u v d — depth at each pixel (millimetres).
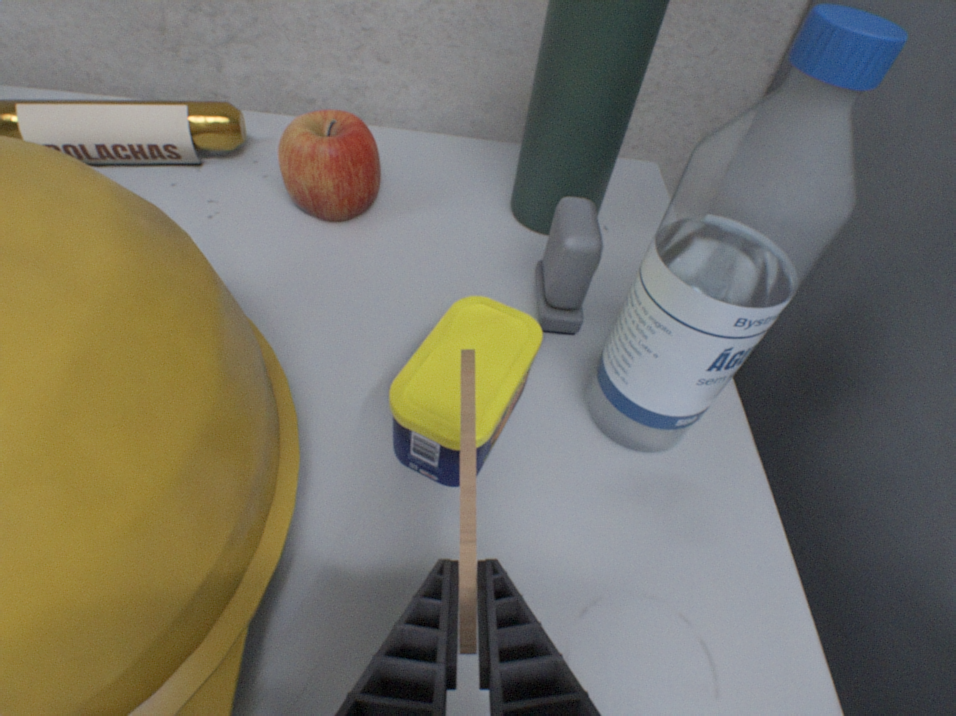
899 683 290
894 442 314
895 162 334
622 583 257
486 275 393
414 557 255
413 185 458
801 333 411
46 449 137
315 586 241
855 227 364
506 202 457
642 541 272
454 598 117
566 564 260
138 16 475
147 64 507
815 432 384
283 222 407
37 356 141
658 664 235
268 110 539
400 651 107
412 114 536
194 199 413
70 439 142
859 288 355
